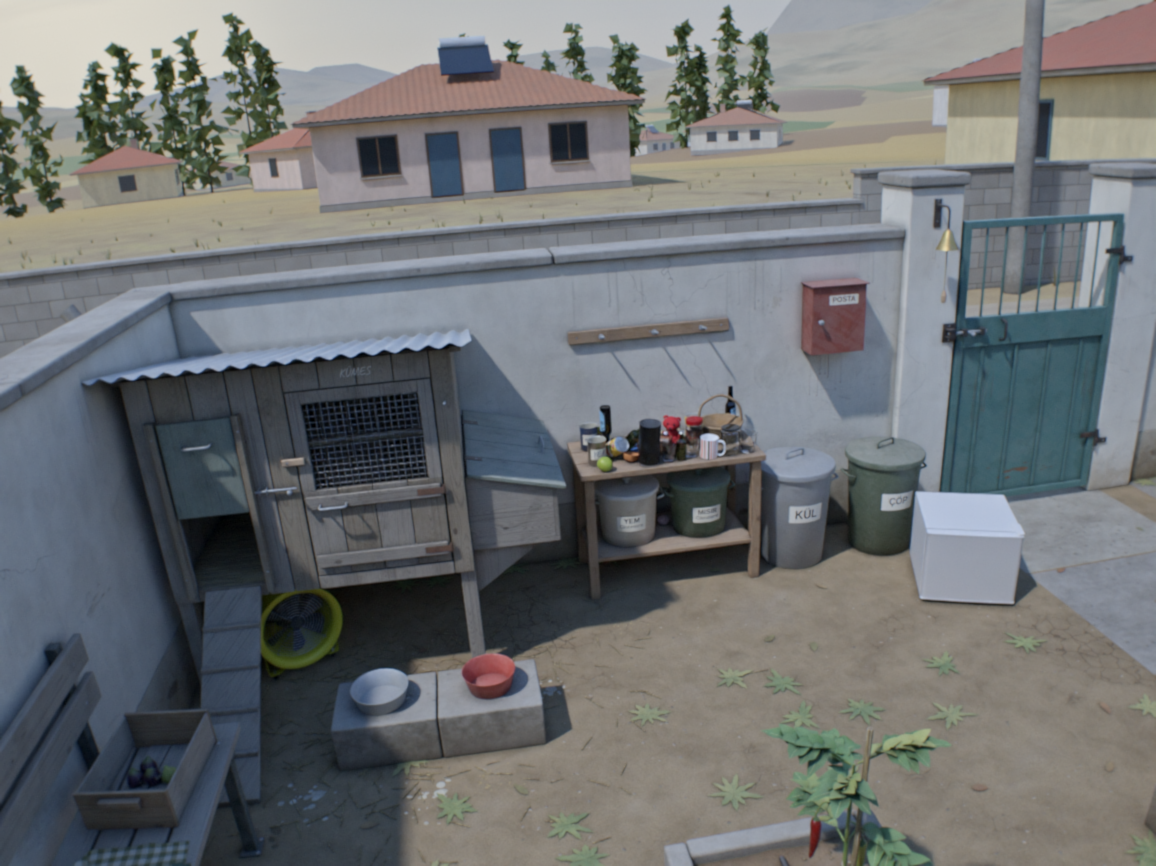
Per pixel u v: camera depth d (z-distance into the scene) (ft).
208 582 10.905
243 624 10.417
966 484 15.217
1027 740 9.600
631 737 10.253
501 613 13.121
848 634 11.970
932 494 13.360
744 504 14.812
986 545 12.009
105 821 7.176
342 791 9.621
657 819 8.970
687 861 7.003
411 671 11.811
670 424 13.176
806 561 13.761
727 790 9.284
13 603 7.224
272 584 10.647
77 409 8.963
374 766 9.984
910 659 11.296
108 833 7.167
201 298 12.324
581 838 8.786
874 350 14.200
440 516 10.783
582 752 10.056
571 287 13.093
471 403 13.486
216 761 8.062
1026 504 15.379
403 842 8.851
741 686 11.045
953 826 8.508
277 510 10.441
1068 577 12.887
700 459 12.861
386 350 10.131
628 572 14.083
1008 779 9.051
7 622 7.083
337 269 12.835
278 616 11.572
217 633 10.388
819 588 13.197
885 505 13.609
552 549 14.557
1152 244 14.131
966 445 14.936
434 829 9.011
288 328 12.666
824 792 5.585
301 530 10.575
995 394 14.674
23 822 6.516
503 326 13.144
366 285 12.626
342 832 9.018
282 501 10.410
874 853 5.762
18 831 6.419
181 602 10.667
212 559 11.521
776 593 13.153
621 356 13.586
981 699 10.379
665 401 13.957
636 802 9.229
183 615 10.803
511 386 13.488
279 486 10.339
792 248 13.392
